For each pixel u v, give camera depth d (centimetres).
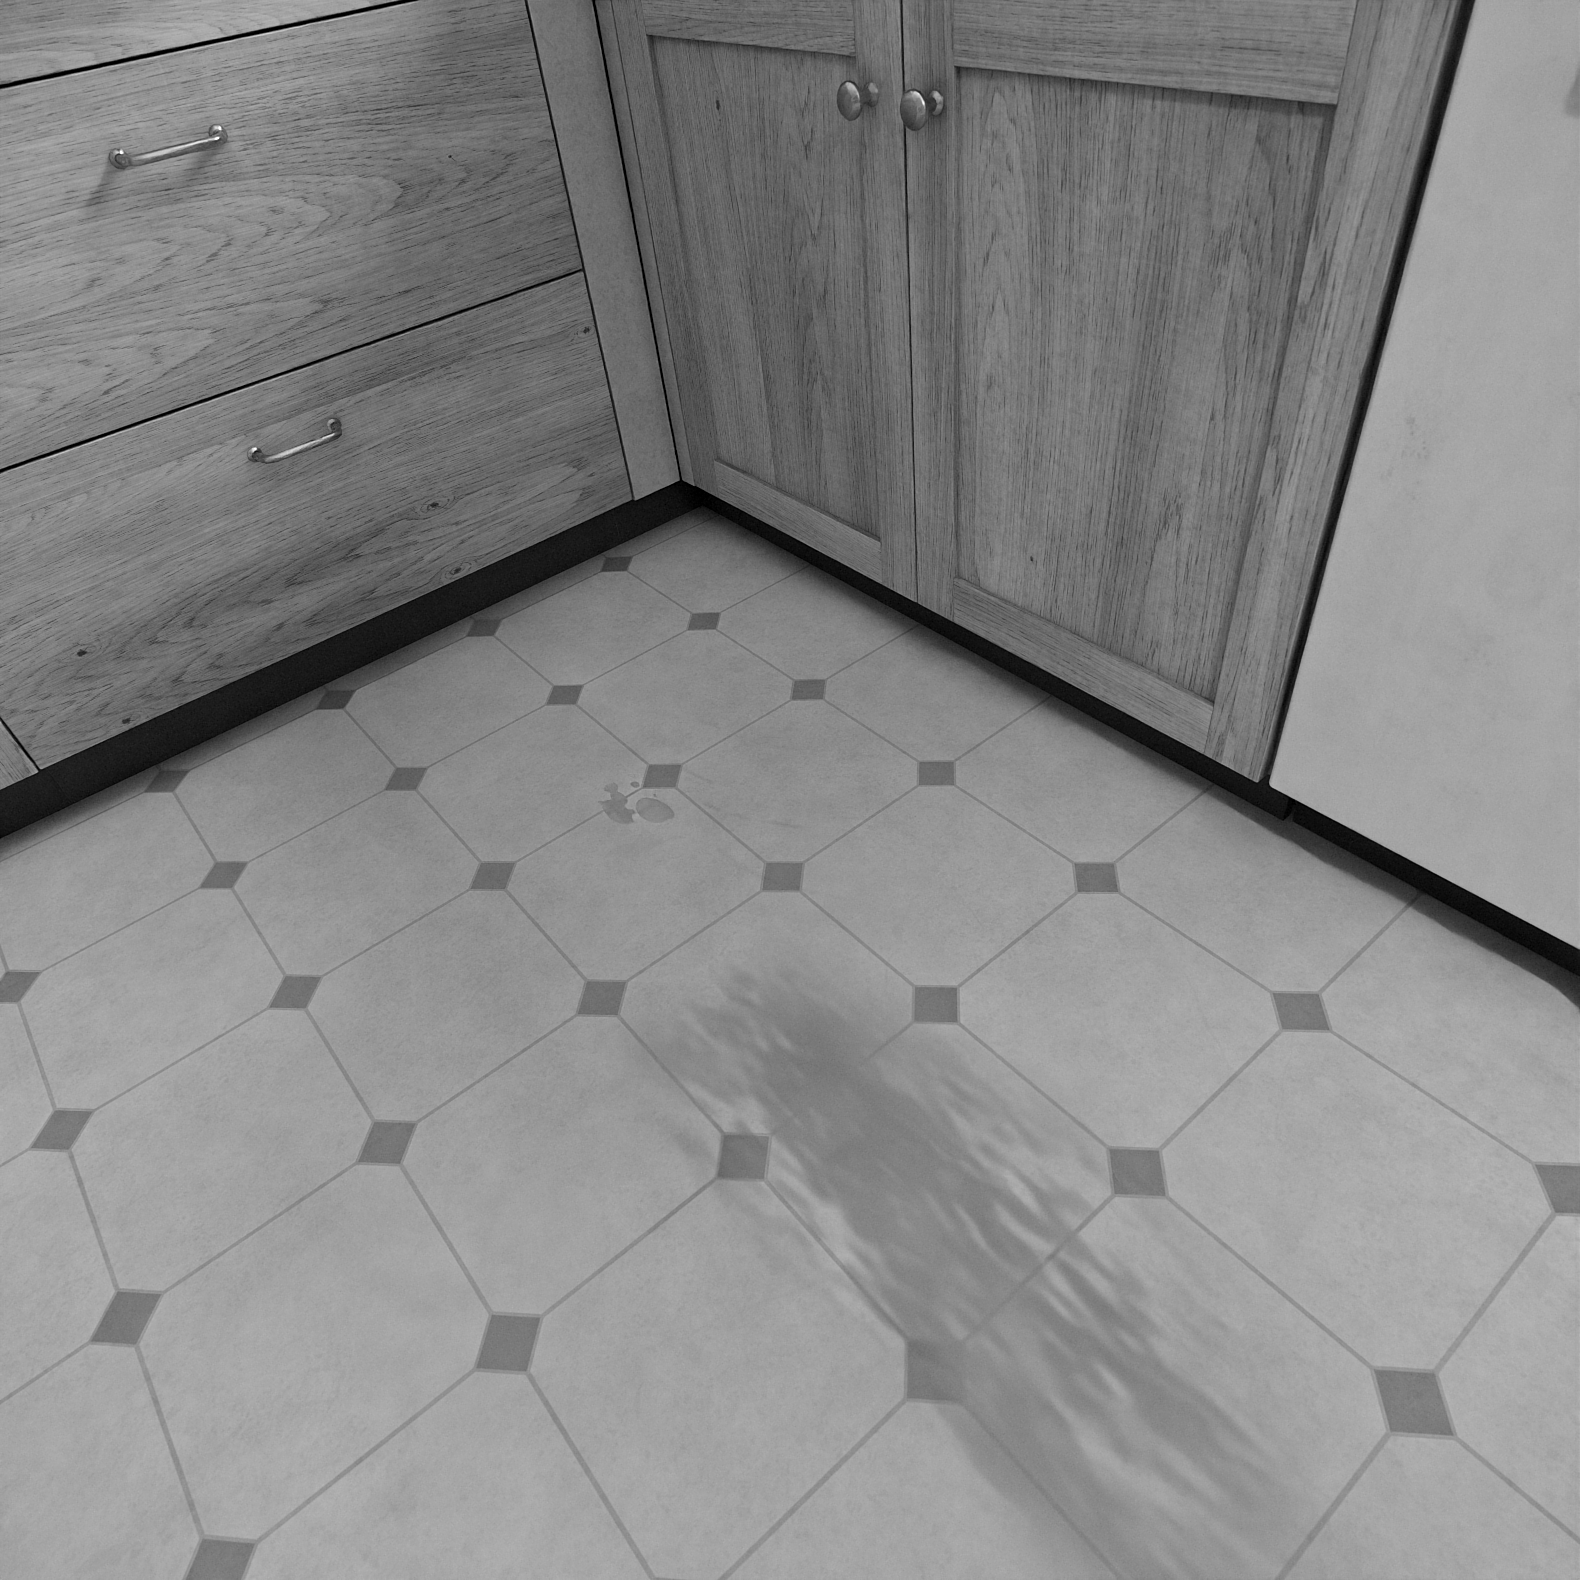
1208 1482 73.0
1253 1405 76.0
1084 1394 77.6
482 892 119.9
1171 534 99.8
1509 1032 94.9
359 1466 79.0
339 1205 94.2
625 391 151.6
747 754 132.3
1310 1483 72.4
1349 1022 97.2
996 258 99.8
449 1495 77.1
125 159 103.4
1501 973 99.3
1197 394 90.7
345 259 121.5
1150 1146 90.6
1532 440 72.0
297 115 112.3
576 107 129.2
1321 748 97.4
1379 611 86.5
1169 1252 84.2
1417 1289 80.4
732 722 137.1
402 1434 80.3
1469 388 73.4
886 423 121.8
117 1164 99.5
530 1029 105.8
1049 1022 100.4
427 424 136.2
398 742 141.1
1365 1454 73.2
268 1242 92.4
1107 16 80.1
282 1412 82.3
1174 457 95.5
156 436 118.2
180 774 140.9
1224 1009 99.5
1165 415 94.1
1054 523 110.5
